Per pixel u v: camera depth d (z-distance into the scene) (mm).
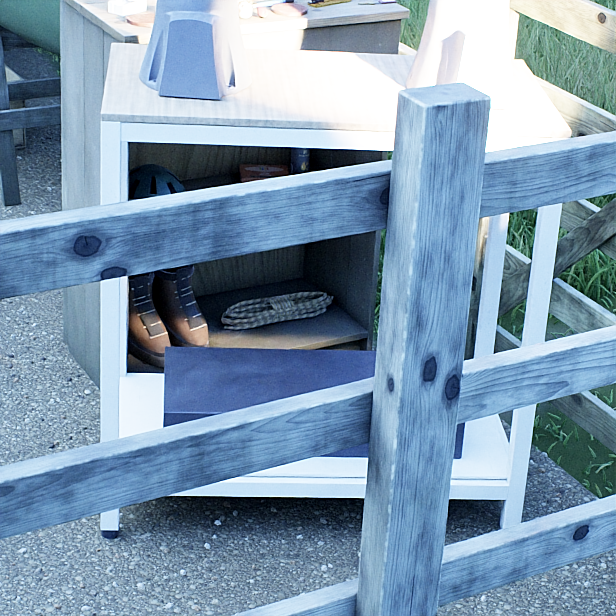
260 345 3908
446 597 2557
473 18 3005
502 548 2585
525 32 6012
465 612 3094
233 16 3005
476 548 2561
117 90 2994
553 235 3042
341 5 3659
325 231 2134
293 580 3154
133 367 3755
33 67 6227
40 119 4892
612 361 2553
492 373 2414
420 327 2192
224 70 3020
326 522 3355
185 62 2943
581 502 3500
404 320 2177
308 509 3399
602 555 3311
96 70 3515
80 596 3057
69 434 3623
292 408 2230
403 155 2113
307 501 3428
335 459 3299
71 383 3849
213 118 2886
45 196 4971
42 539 3227
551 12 3434
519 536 2603
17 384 3826
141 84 3039
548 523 2645
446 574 2535
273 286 4239
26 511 2046
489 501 3478
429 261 2154
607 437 3479
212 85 2959
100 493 2100
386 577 2350
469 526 3379
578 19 3353
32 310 4209
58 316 4186
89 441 3600
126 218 1958
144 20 3388
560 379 2503
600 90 5196
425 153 2077
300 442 2257
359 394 2284
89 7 3491
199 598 3077
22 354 3972
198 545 3245
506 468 3296
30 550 3188
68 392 3806
